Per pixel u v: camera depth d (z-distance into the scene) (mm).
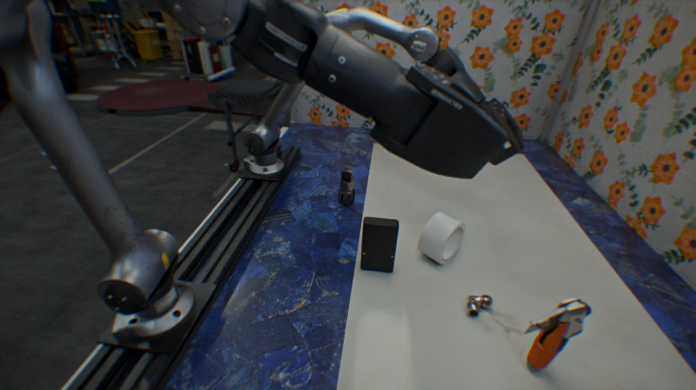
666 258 732
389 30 685
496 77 1232
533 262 720
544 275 687
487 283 665
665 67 779
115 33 6738
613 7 983
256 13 289
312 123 1433
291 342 545
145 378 452
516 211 889
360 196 939
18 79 330
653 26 826
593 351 542
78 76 5768
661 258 742
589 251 756
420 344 546
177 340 495
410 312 600
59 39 5174
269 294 630
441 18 1154
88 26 8931
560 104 1235
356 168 1087
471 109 297
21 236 2097
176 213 2347
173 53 7186
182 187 2653
